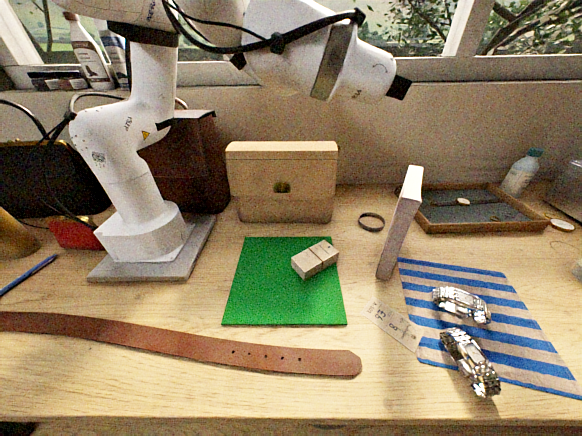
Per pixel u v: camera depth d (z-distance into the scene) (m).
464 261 0.458
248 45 0.201
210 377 0.300
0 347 0.336
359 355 0.318
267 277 0.428
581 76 0.614
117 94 0.596
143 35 0.315
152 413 0.270
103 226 0.432
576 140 0.656
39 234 0.554
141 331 0.349
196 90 0.589
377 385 0.289
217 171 0.567
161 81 0.383
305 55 0.206
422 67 0.606
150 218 0.428
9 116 0.633
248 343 0.331
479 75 0.615
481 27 0.555
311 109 0.613
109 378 0.301
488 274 0.428
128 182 0.377
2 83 0.620
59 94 0.598
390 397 0.279
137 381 0.298
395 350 0.323
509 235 0.520
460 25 0.569
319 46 0.202
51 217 0.464
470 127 0.637
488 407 0.269
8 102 0.507
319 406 0.273
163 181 0.563
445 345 0.322
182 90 0.589
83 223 0.441
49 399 0.283
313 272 0.422
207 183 0.552
